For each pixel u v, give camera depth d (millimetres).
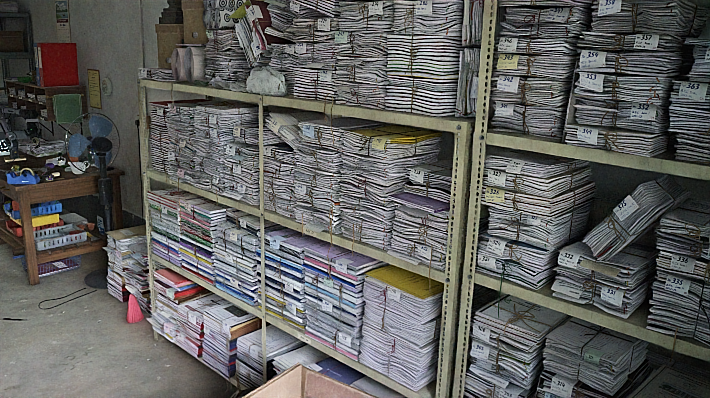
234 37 2768
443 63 1865
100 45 4575
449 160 2229
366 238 2221
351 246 2235
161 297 3449
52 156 5062
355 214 2201
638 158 1460
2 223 4949
